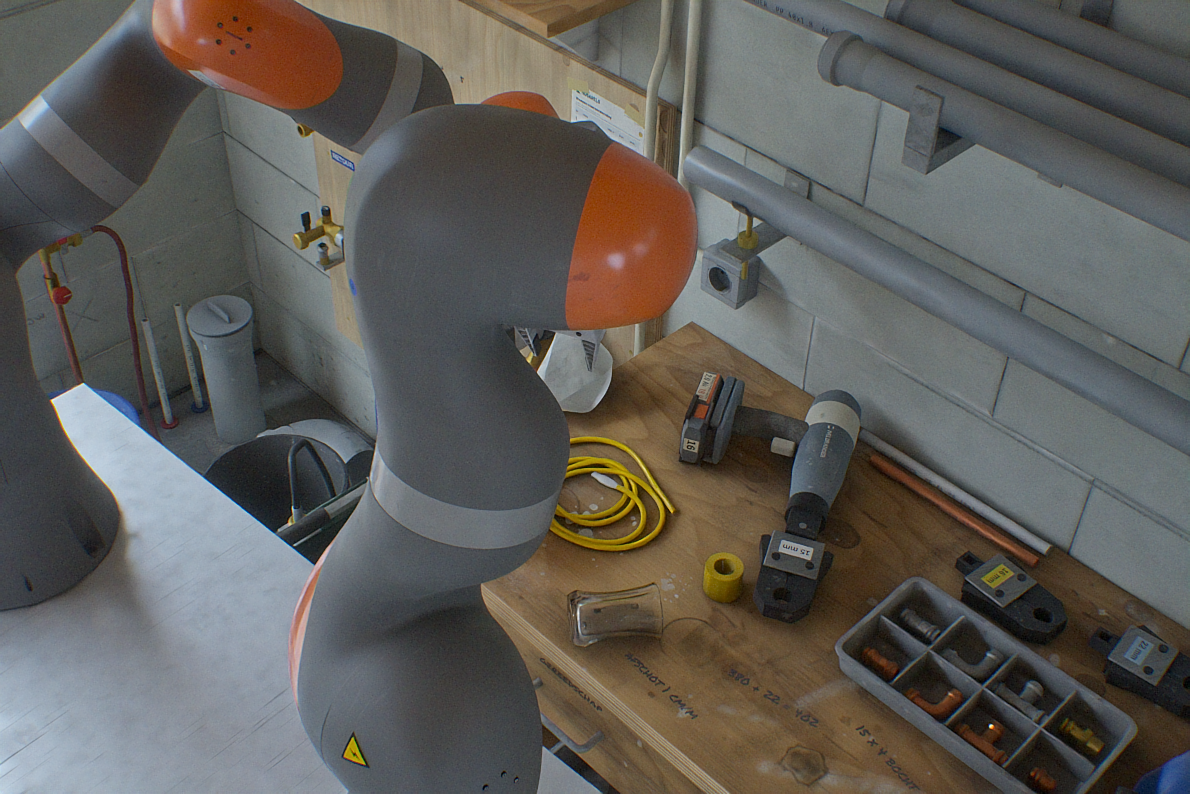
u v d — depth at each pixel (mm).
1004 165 1594
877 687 1588
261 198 3032
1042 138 1243
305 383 3311
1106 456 1677
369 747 1025
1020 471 1788
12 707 1522
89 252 2924
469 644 1056
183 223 3062
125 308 3060
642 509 1808
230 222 3153
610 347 2293
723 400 1872
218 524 1736
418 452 925
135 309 3081
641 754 1642
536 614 1685
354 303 903
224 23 1392
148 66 1483
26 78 2636
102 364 3088
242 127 2943
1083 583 1750
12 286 1463
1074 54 1339
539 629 1668
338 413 3243
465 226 838
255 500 2905
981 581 1706
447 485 929
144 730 1505
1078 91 1324
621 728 1649
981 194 1635
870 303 1846
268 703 1536
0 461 1532
